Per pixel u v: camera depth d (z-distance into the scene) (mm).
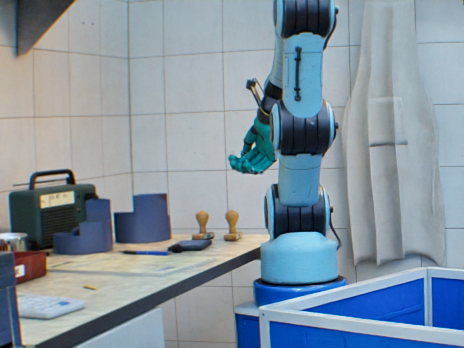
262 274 2000
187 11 2901
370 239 2880
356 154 2839
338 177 2900
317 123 1800
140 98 2963
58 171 2209
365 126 2804
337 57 2850
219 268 1853
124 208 2948
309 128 1796
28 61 2342
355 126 2824
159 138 2971
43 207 2095
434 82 2817
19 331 1029
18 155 2313
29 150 2367
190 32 2908
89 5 2666
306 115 1793
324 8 1703
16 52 2280
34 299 1387
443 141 2838
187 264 1807
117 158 2894
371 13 2744
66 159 2570
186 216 2992
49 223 2116
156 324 1535
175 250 2012
